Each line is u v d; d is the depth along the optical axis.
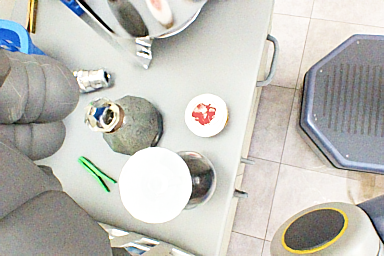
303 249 0.267
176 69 0.550
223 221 0.508
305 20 1.466
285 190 1.394
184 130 0.535
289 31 1.473
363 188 1.342
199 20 0.554
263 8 0.537
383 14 1.411
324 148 1.170
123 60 0.569
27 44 0.473
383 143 1.119
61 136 0.082
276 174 1.409
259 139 1.439
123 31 0.407
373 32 1.409
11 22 0.482
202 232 0.511
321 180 1.374
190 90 0.542
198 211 0.516
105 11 0.355
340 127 1.149
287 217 1.380
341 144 1.142
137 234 0.511
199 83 0.540
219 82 0.535
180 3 0.377
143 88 0.556
